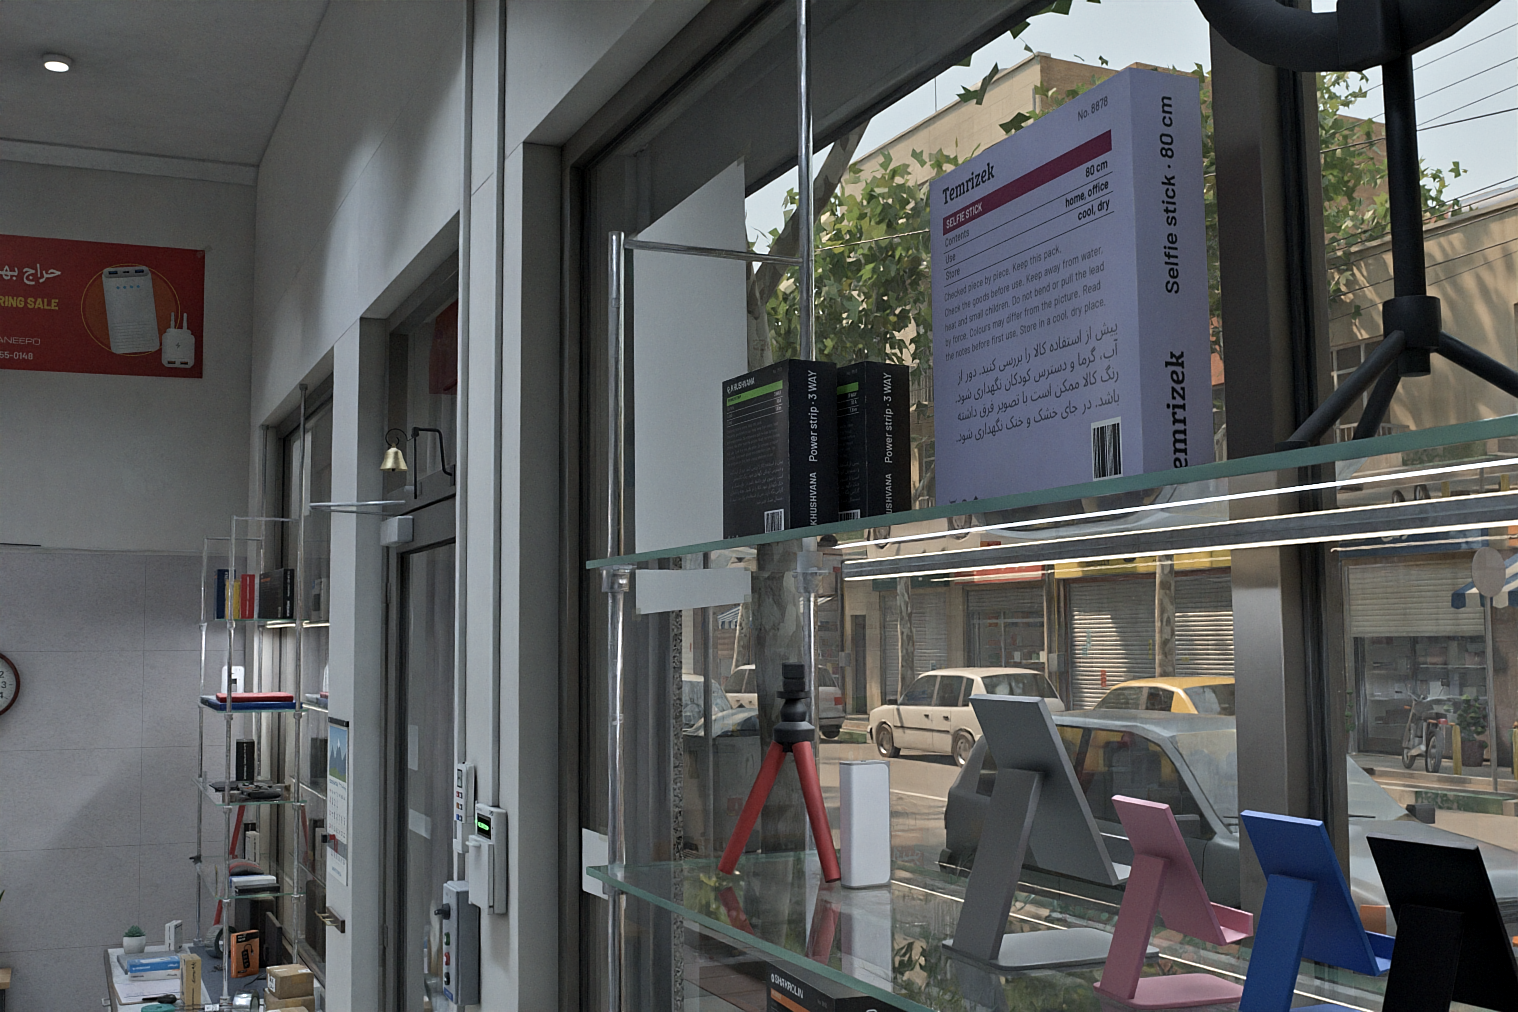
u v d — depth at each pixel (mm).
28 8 4741
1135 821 939
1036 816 1086
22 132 5906
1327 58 793
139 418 6160
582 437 2576
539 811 2547
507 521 2641
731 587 1992
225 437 6297
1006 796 1063
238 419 6325
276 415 5781
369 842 3941
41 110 5664
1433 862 728
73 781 5937
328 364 4731
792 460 1286
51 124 5821
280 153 5726
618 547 1525
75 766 5945
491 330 2780
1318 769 1058
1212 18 865
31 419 5988
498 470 2686
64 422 6039
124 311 6167
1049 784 1049
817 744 1600
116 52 5119
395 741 3841
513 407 2628
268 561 6037
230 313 6347
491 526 2682
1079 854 1051
